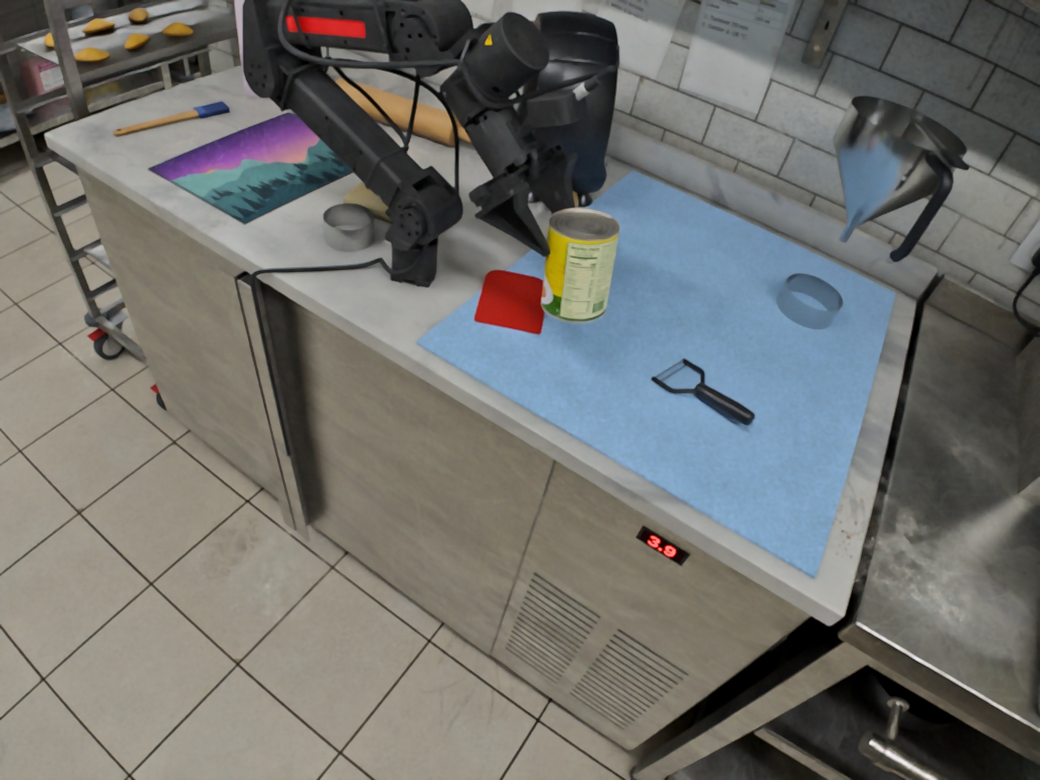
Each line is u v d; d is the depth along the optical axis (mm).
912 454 744
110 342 1739
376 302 783
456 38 593
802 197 1051
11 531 1375
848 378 819
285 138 1036
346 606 1406
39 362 1732
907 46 829
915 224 711
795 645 920
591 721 1165
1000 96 795
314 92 709
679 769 1071
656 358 785
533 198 1003
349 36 626
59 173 2410
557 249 628
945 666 552
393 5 575
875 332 904
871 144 726
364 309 770
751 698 816
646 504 644
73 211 2246
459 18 588
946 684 550
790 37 913
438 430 837
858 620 577
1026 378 863
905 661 564
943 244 960
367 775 1175
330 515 1273
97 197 1031
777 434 726
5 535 1365
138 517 1465
